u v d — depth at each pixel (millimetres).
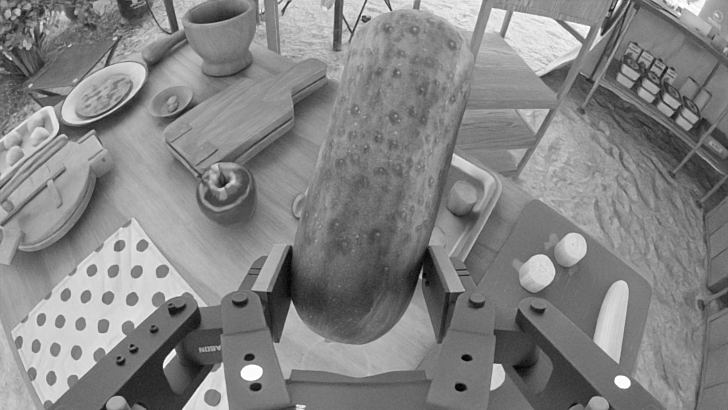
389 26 116
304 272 116
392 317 119
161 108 538
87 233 376
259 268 121
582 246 390
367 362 329
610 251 436
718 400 689
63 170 389
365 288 111
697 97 1564
